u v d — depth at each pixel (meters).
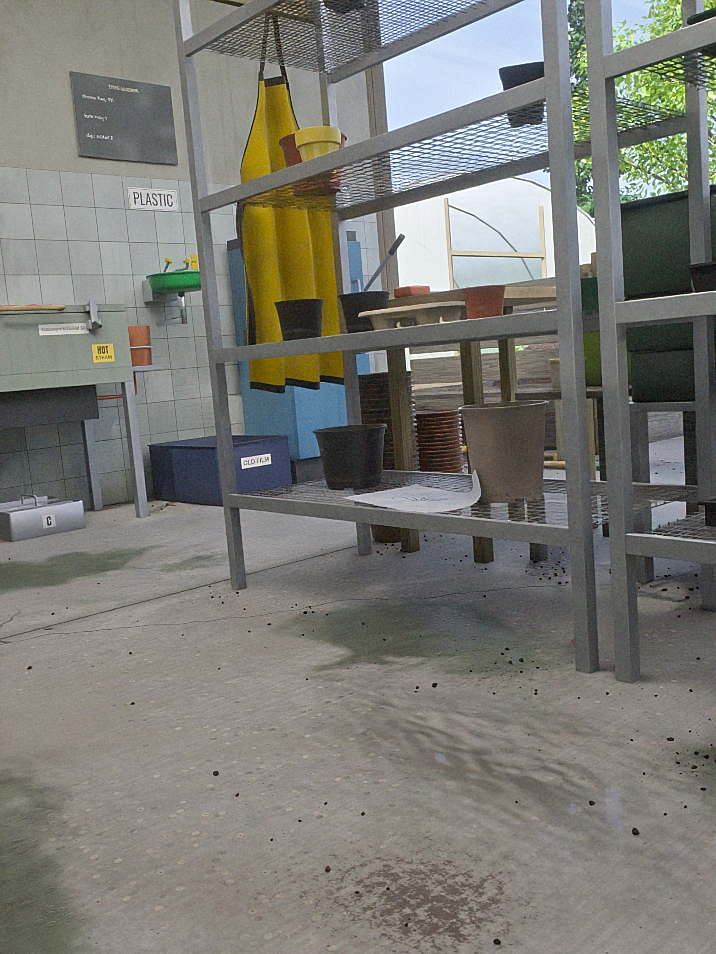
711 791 1.123
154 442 4.328
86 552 3.057
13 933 0.947
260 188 2.037
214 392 2.299
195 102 2.209
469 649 1.736
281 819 1.142
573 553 1.543
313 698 1.548
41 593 2.503
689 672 1.525
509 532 1.642
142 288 4.243
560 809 1.110
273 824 1.131
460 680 1.576
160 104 4.257
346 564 2.553
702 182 1.740
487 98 1.538
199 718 1.500
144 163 4.231
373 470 2.253
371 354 5.238
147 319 4.276
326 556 2.681
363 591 2.239
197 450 3.908
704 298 1.306
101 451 4.149
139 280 4.240
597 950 0.846
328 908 0.947
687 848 1.002
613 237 1.406
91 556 2.979
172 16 4.295
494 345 4.927
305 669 1.699
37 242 3.911
